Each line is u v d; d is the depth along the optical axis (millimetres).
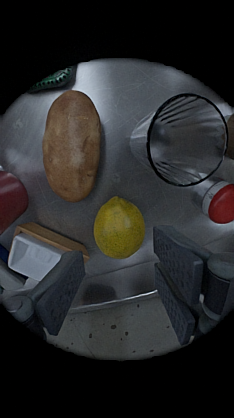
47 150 125
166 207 225
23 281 244
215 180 179
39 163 177
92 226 232
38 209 209
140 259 280
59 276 59
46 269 233
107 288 257
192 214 236
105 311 239
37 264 228
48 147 124
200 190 191
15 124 150
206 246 268
